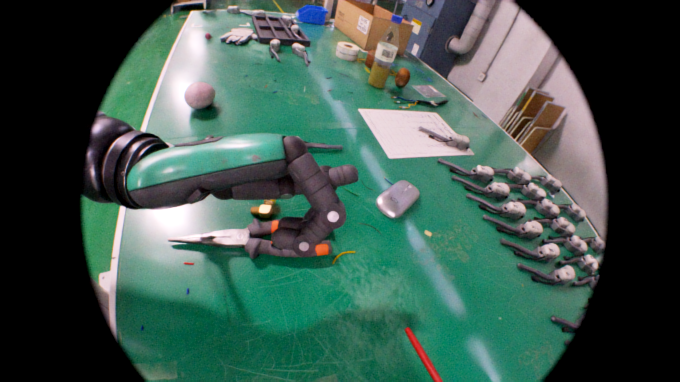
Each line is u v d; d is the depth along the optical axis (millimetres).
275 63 746
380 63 722
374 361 278
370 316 313
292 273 326
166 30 2816
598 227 1786
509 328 341
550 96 1895
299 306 301
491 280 393
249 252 315
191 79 585
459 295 361
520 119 1996
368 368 271
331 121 590
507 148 744
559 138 2054
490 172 555
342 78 775
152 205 158
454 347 307
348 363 271
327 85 716
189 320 258
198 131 462
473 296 365
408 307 332
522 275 415
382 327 307
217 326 263
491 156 676
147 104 1684
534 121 1838
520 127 2099
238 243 318
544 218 537
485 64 2639
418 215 451
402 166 538
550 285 415
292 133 524
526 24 1831
